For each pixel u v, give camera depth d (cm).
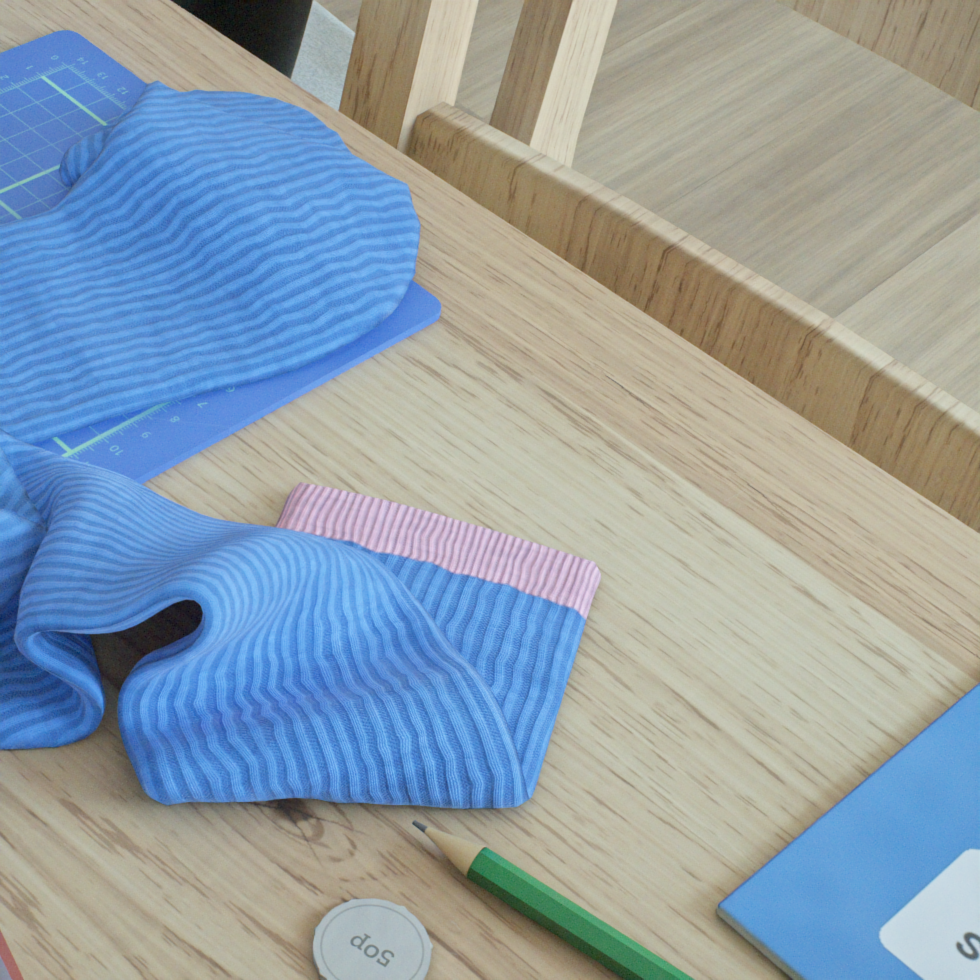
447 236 67.6
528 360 63.9
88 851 49.5
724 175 203.2
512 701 53.8
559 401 62.9
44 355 59.8
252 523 57.6
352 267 63.4
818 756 54.7
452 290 65.7
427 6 83.3
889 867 52.0
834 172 206.2
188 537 54.1
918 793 53.8
